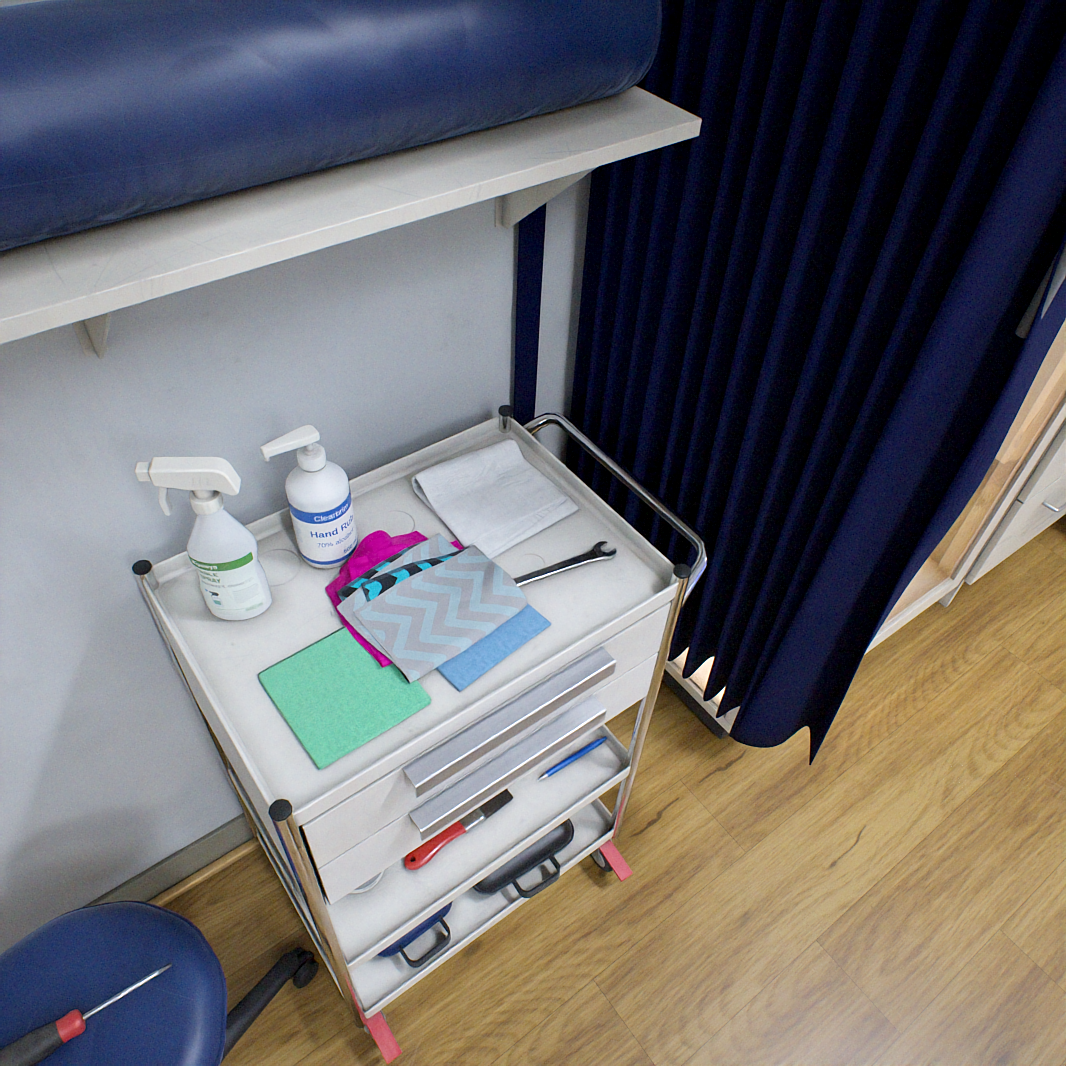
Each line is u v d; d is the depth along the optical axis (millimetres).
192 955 1074
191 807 1512
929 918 1645
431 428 1285
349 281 1038
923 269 795
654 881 1671
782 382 1029
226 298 955
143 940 1078
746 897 1657
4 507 949
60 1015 1016
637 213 1086
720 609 1369
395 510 1169
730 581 1319
